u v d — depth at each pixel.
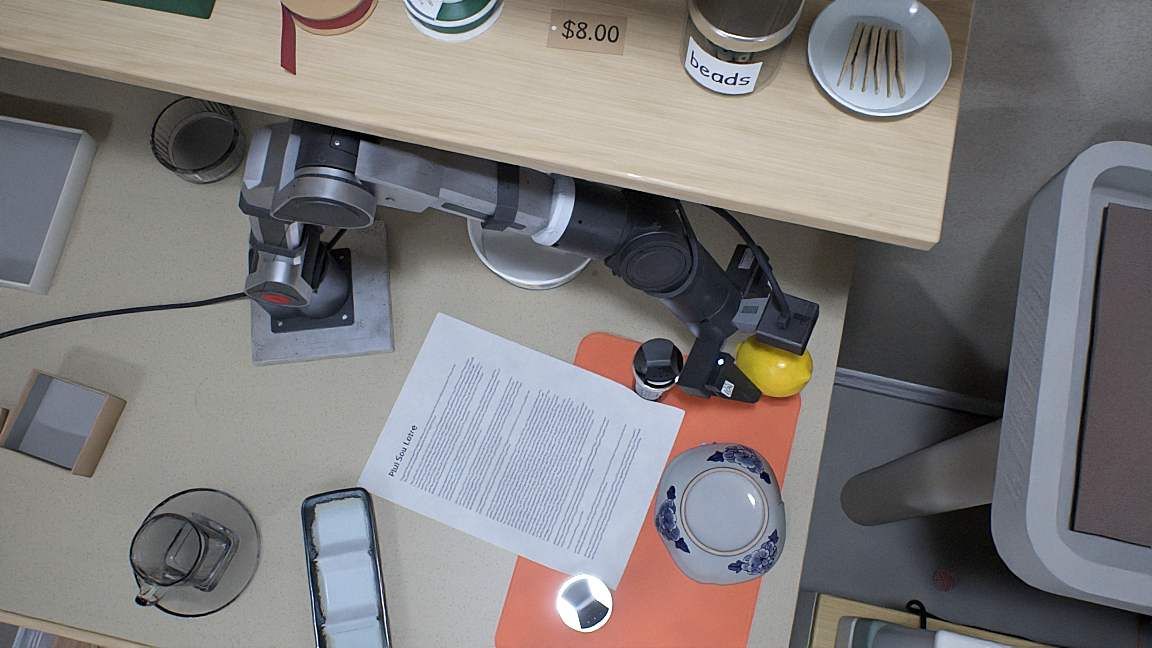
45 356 1.075
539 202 0.733
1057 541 0.702
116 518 1.031
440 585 1.014
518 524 1.026
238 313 1.087
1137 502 0.720
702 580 1.006
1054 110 0.825
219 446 1.050
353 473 1.043
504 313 1.087
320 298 1.010
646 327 1.083
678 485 1.013
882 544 1.738
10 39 0.635
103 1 0.642
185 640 1.001
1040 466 0.715
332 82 0.627
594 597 0.908
